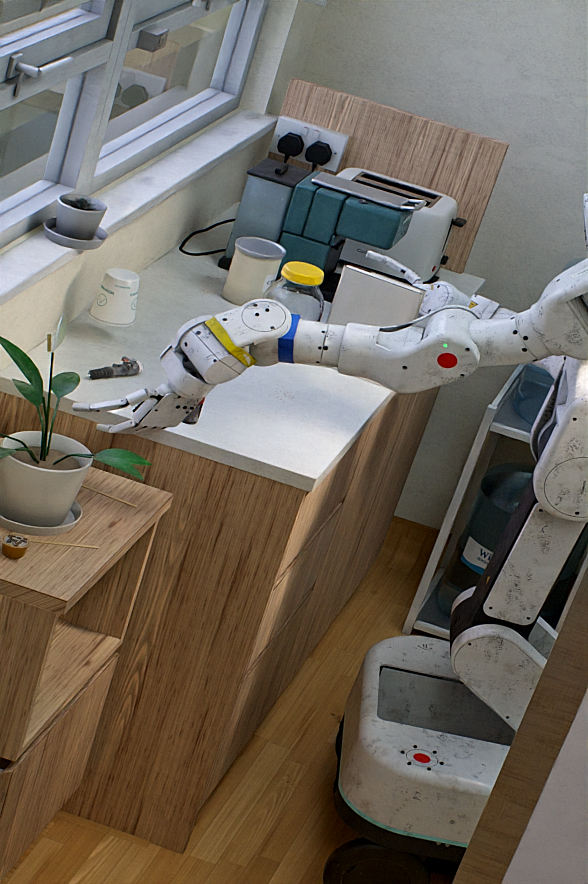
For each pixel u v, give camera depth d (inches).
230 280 159.99
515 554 144.90
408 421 173.77
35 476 126.70
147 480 140.07
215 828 157.18
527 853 99.61
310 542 150.35
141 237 158.11
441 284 154.53
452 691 158.21
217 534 140.73
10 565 124.95
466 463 181.46
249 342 128.27
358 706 153.17
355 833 161.12
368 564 189.03
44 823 144.49
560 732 96.11
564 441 138.05
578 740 96.23
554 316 126.44
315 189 162.05
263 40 174.68
